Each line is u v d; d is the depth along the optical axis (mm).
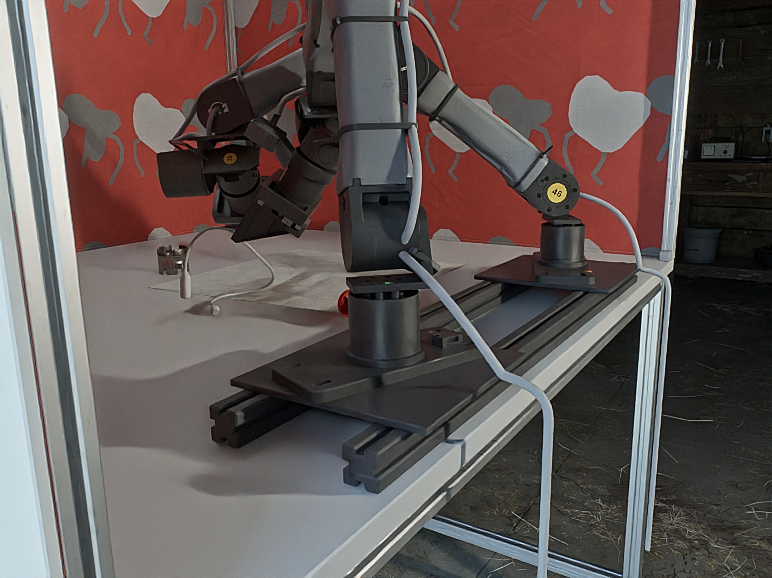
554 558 1445
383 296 566
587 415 2675
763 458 2308
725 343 3536
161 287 1065
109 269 1223
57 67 1331
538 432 2538
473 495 2108
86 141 1401
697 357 3330
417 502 465
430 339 622
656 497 2073
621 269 963
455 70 1386
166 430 549
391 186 550
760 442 2425
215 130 899
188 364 706
